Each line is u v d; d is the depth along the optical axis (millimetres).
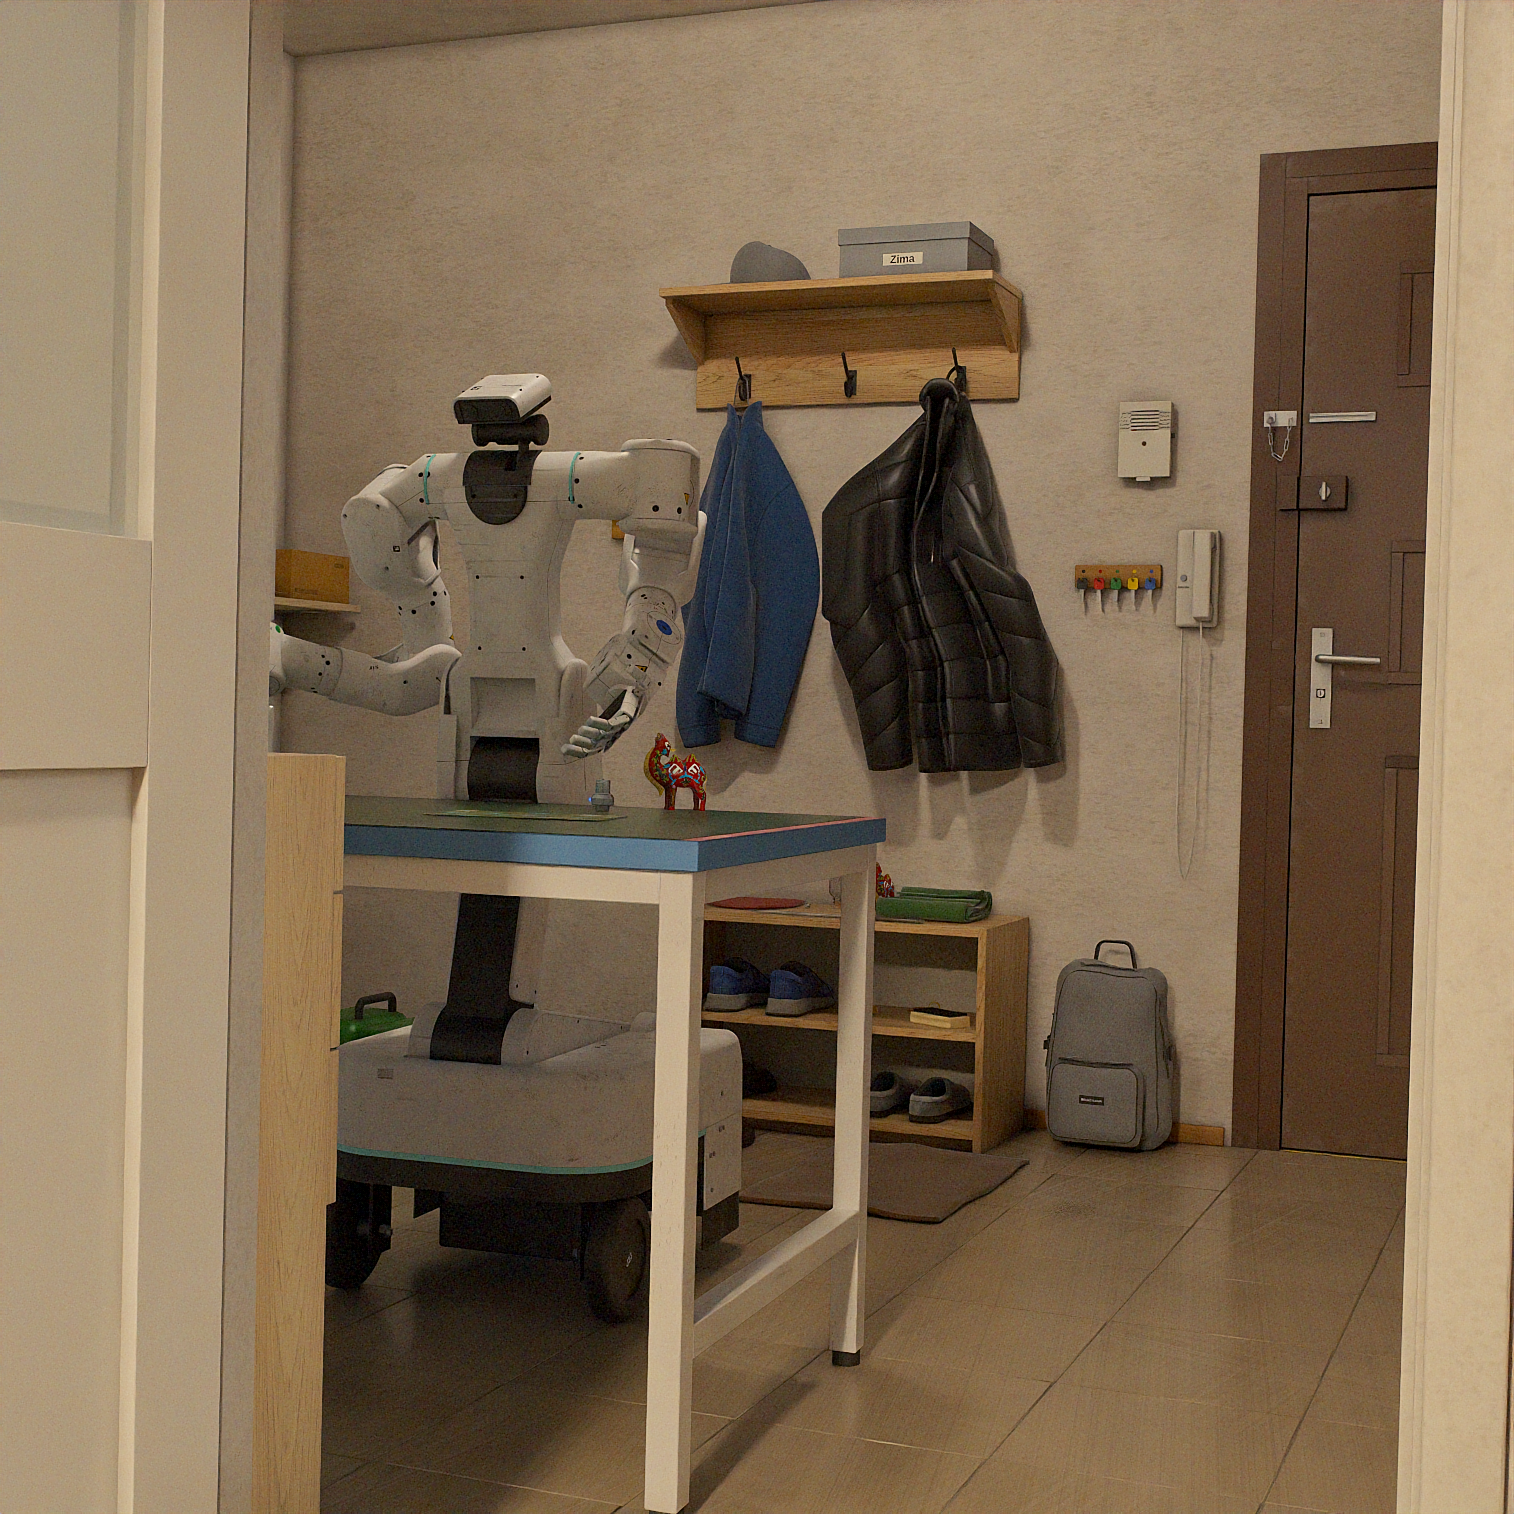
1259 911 4587
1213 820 4626
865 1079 2980
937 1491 2508
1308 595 4551
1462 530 1355
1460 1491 1356
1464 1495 1355
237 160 1689
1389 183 4479
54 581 1513
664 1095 2360
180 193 1626
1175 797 4656
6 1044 1502
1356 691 4516
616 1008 5159
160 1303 1644
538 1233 3328
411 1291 3311
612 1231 3105
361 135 5410
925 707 4715
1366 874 4510
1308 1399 2888
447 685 3320
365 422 5410
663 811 2994
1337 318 4526
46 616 1506
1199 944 4639
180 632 1642
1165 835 4665
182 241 1630
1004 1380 2936
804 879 2706
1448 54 1409
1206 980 4634
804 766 4976
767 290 4746
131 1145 1619
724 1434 2686
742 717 4979
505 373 5261
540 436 3234
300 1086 2127
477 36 5271
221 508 1683
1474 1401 1352
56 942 1545
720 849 2398
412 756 5365
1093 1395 2880
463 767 3289
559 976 5215
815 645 4964
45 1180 1542
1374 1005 4506
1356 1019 4519
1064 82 4739
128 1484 1622
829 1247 2849
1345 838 4526
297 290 5483
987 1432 2719
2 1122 1500
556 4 5017
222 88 1669
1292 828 4566
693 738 4966
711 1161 3443
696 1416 2753
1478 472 1350
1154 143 4665
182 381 1635
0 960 1494
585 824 2599
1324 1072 4544
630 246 5134
